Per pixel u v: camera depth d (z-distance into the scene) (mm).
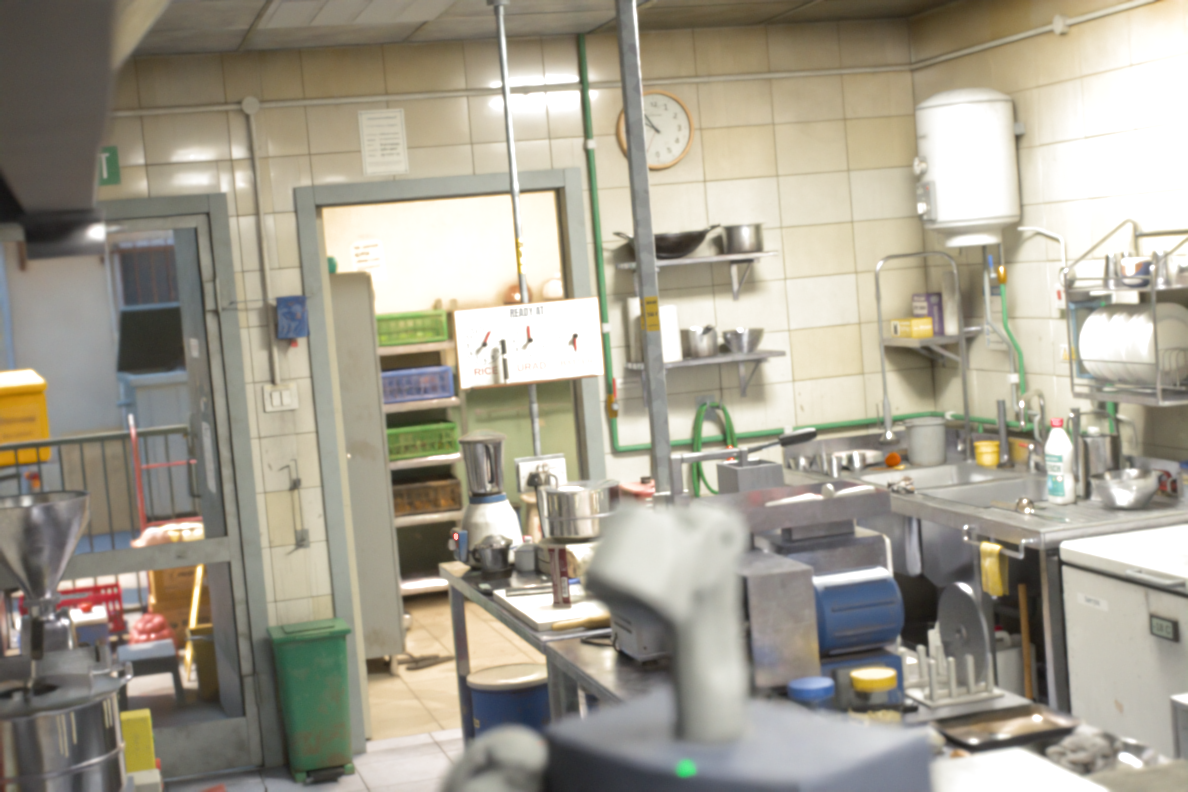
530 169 6913
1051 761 3031
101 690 4097
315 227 6691
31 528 5197
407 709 7473
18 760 3939
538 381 5708
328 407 6737
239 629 6704
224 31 6077
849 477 6796
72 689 4112
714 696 1450
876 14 7120
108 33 1011
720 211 7126
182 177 6568
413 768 6571
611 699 3885
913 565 6355
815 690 3217
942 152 6415
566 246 7008
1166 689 4773
